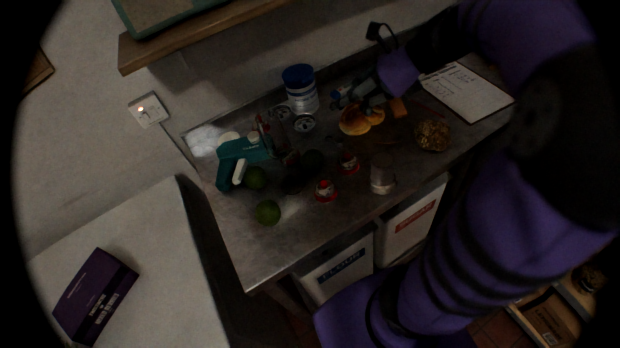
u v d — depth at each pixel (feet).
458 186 3.382
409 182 2.306
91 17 1.838
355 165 2.414
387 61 1.396
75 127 2.280
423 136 2.466
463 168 3.135
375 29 1.341
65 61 1.913
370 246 3.208
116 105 2.382
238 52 2.699
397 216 3.028
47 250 2.550
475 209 0.583
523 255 0.504
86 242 2.543
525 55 0.497
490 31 0.724
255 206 2.397
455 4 1.192
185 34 1.680
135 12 1.581
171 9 1.696
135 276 2.193
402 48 1.393
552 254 0.452
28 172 2.217
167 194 2.774
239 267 2.066
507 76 0.587
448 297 0.780
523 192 0.444
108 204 2.970
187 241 2.385
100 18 1.883
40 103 1.968
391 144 2.584
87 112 2.267
